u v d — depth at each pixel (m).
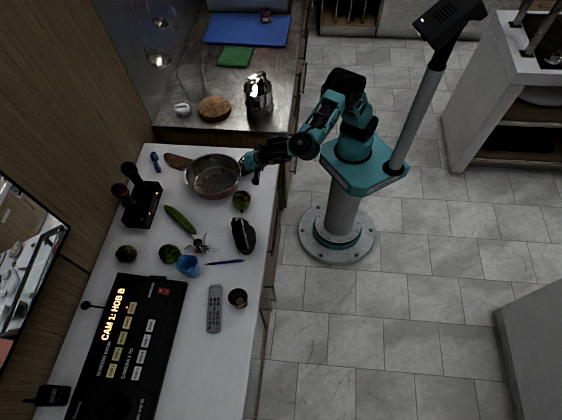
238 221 1.233
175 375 1.125
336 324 2.083
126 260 1.283
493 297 2.145
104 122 1.318
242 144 1.783
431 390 1.894
